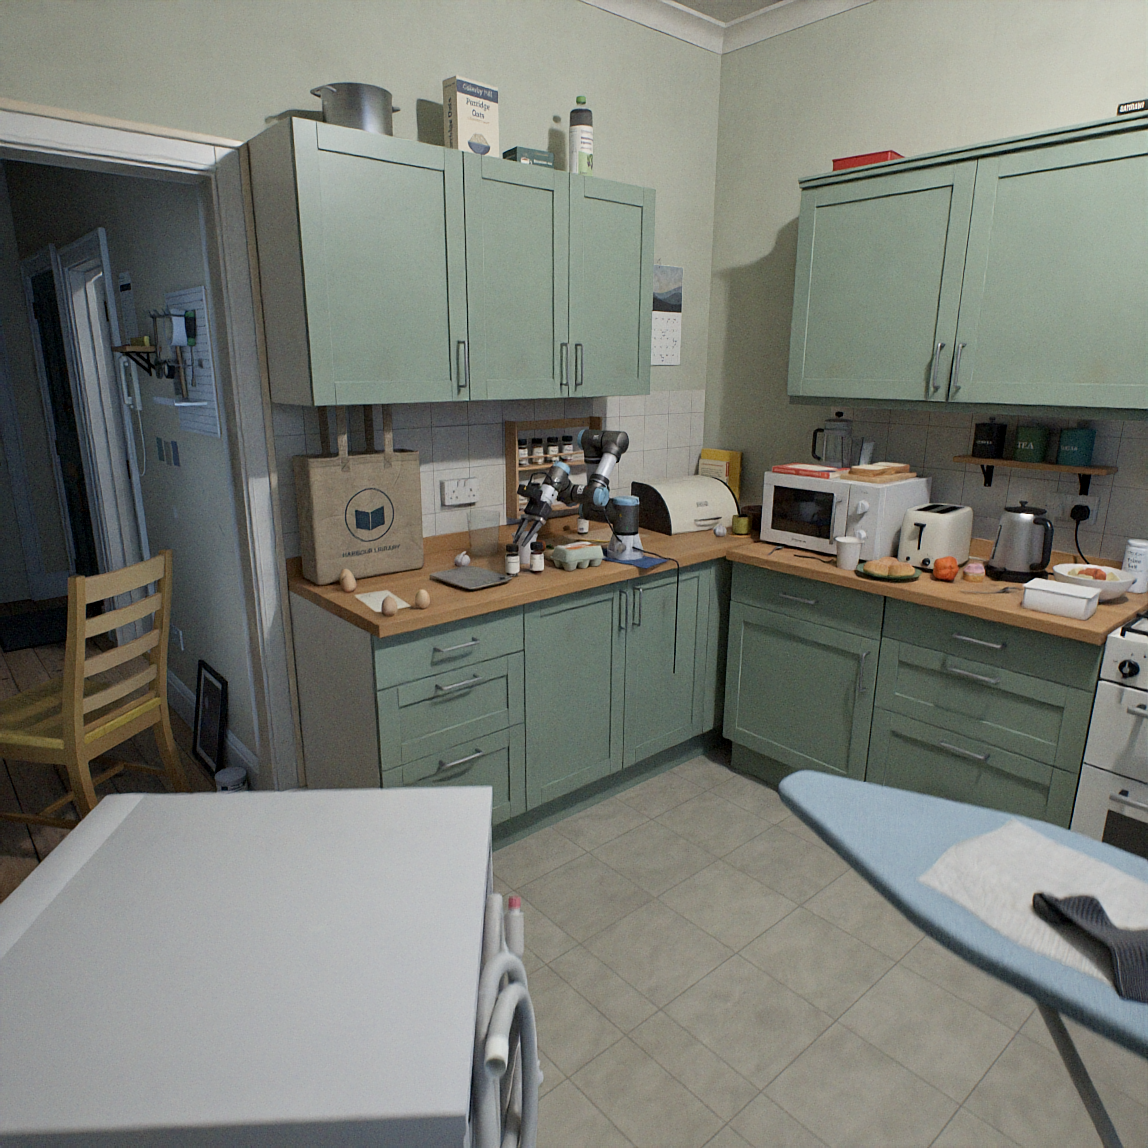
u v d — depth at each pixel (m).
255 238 2.228
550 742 2.612
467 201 2.305
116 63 1.965
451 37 2.510
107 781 3.068
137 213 2.892
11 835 2.716
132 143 2.005
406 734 2.233
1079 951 0.962
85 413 4.123
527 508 2.562
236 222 2.197
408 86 2.452
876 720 2.592
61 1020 0.863
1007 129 2.535
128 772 3.135
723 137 3.332
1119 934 0.947
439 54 2.496
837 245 2.703
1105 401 2.184
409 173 2.183
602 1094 1.761
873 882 1.115
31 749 2.446
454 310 2.348
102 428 4.170
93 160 1.985
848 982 2.082
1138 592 2.353
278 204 2.089
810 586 2.697
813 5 2.916
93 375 4.096
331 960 0.951
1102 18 2.305
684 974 2.108
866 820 1.237
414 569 2.590
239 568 2.524
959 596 2.323
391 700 2.169
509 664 2.419
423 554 2.803
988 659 2.285
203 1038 0.841
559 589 2.439
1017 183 2.264
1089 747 2.103
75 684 2.342
